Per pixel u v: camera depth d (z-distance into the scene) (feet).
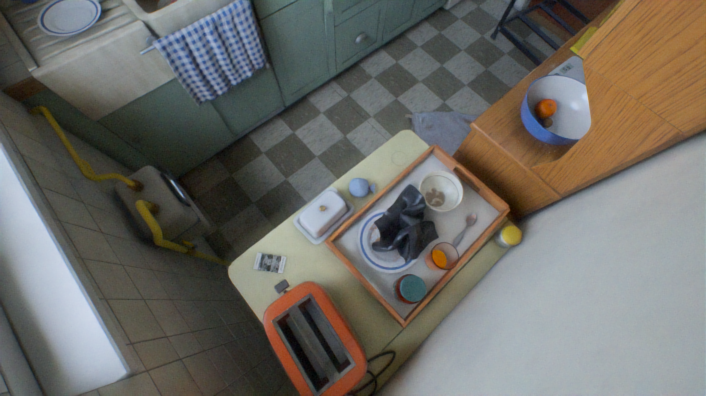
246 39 3.847
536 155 2.856
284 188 5.639
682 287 0.955
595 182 2.525
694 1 1.378
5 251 1.812
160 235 2.769
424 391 1.755
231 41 3.737
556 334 1.249
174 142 4.635
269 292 2.642
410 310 2.544
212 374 2.397
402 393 1.980
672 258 1.096
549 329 1.315
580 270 1.527
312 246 2.808
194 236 3.612
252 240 5.255
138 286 2.384
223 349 2.866
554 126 2.953
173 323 2.438
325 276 2.713
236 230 5.306
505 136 2.918
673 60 1.560
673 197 1.423
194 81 3.821
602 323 1.097
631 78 1.749
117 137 3.928
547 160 2.841
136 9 3.157
